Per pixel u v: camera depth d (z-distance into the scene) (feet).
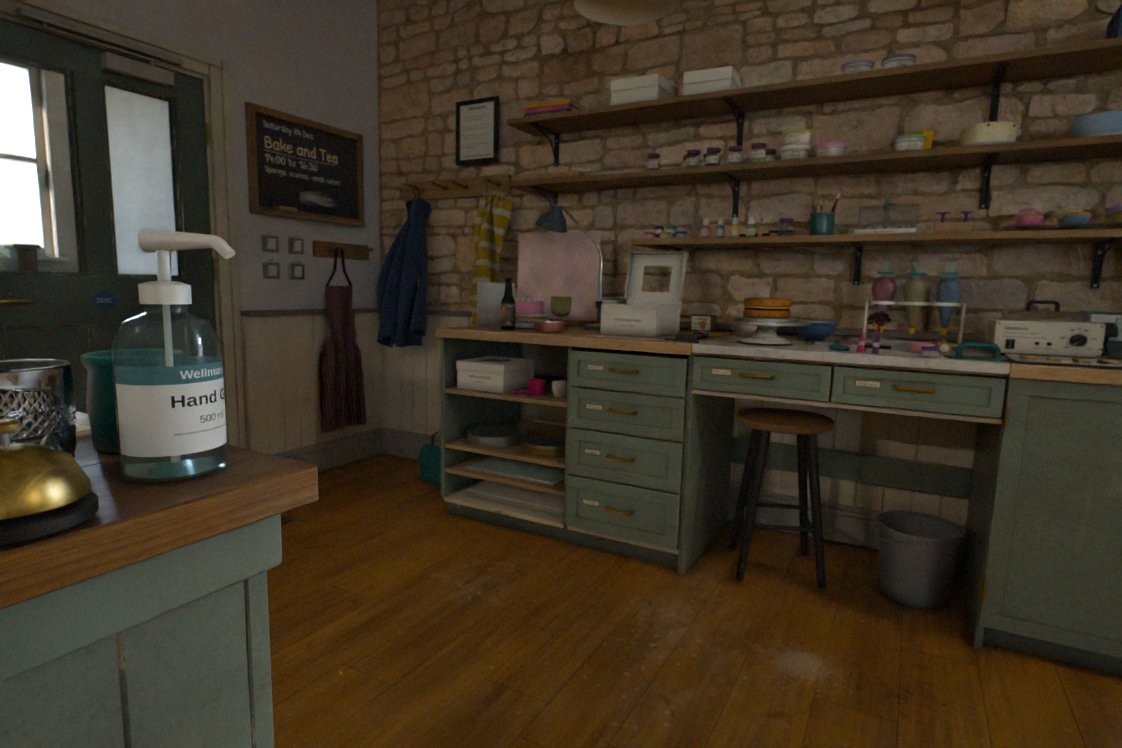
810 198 8.038
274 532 1.694
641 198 9.153
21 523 1.166
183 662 1.545
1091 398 5.070
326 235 10.591
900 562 6.447
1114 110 6.530
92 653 1.365
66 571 1.221
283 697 4.843
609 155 9.289
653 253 8.352
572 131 9.431
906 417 7.609
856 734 4.565
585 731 4.538
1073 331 5.721
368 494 9.563
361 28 10.843
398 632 5.781
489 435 8.464
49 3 6.983
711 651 5.579
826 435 8.076
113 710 1.413
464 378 8.428
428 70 10.734
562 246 9.252
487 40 10.103
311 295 10.435
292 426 10.165
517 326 8.481
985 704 4.931
